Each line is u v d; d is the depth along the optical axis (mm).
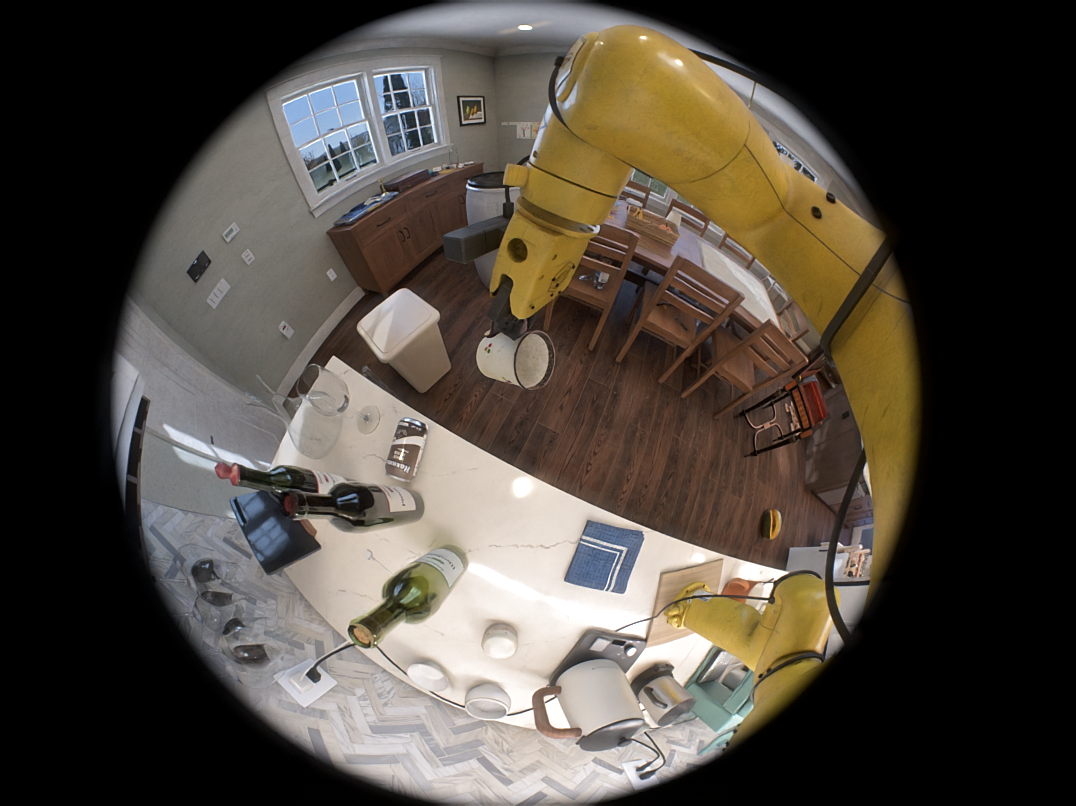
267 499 330
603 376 1561
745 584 235
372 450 460
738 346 894
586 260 1043
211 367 617
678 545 370
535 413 1462
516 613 333
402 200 1315
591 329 1721
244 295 772
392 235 1481
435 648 288
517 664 278
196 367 424
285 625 160
